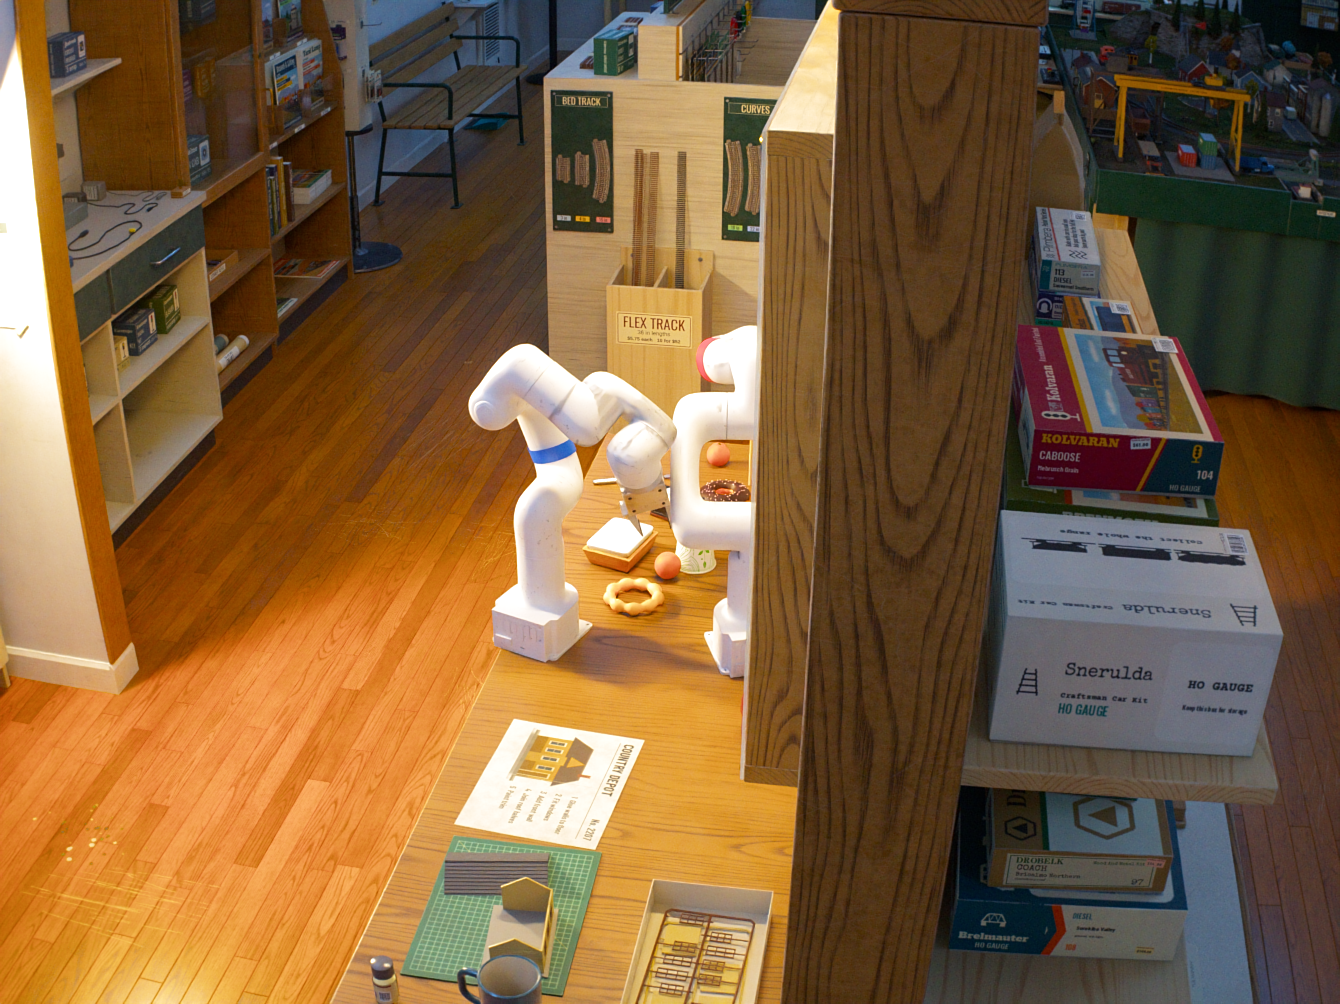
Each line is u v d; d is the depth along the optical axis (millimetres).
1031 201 2180
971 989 1344
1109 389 1439
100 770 3524
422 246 6940
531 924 2057
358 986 1944
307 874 3233
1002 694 1171
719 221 4940
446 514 4694
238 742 3651
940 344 929
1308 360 5286
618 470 2480
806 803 1108
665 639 2711
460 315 6165
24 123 3109
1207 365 5427
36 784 3459
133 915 3078
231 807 3427
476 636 4096
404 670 3948
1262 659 1121
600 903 2106
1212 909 1865
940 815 1093
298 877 3223
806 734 1079
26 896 3101
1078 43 7338
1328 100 5811
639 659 2655
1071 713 1170
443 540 4552
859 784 1092
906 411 954
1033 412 1389
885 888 1133
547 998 1937
